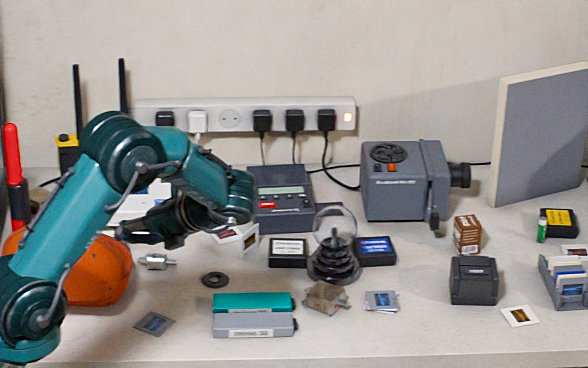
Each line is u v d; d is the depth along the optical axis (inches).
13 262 69.51
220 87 101.20
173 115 99.96
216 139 103.51
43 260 68.92
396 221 98.17
